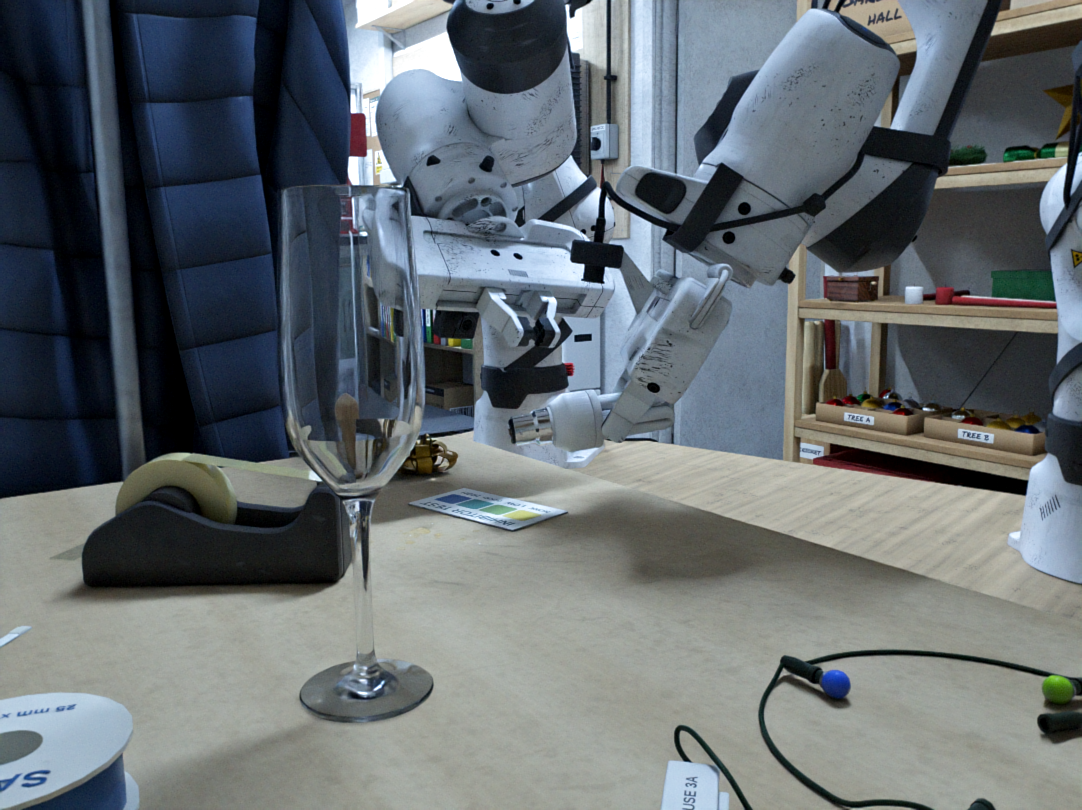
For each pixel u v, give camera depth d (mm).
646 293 657
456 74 4626
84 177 861
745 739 369
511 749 364
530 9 747
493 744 367
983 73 2508
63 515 701
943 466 2499
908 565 881
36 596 534
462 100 859
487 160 773
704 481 1210
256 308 959
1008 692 405
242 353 957
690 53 3546
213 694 412
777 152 612
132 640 471
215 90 914
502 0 749
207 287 931
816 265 4082
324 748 366
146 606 517
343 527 558
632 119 3648
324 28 964
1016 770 345
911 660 438
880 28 2333
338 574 548
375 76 5368
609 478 1232
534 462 858
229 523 565
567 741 369
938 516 1040
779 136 610
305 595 531
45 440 862
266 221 958
